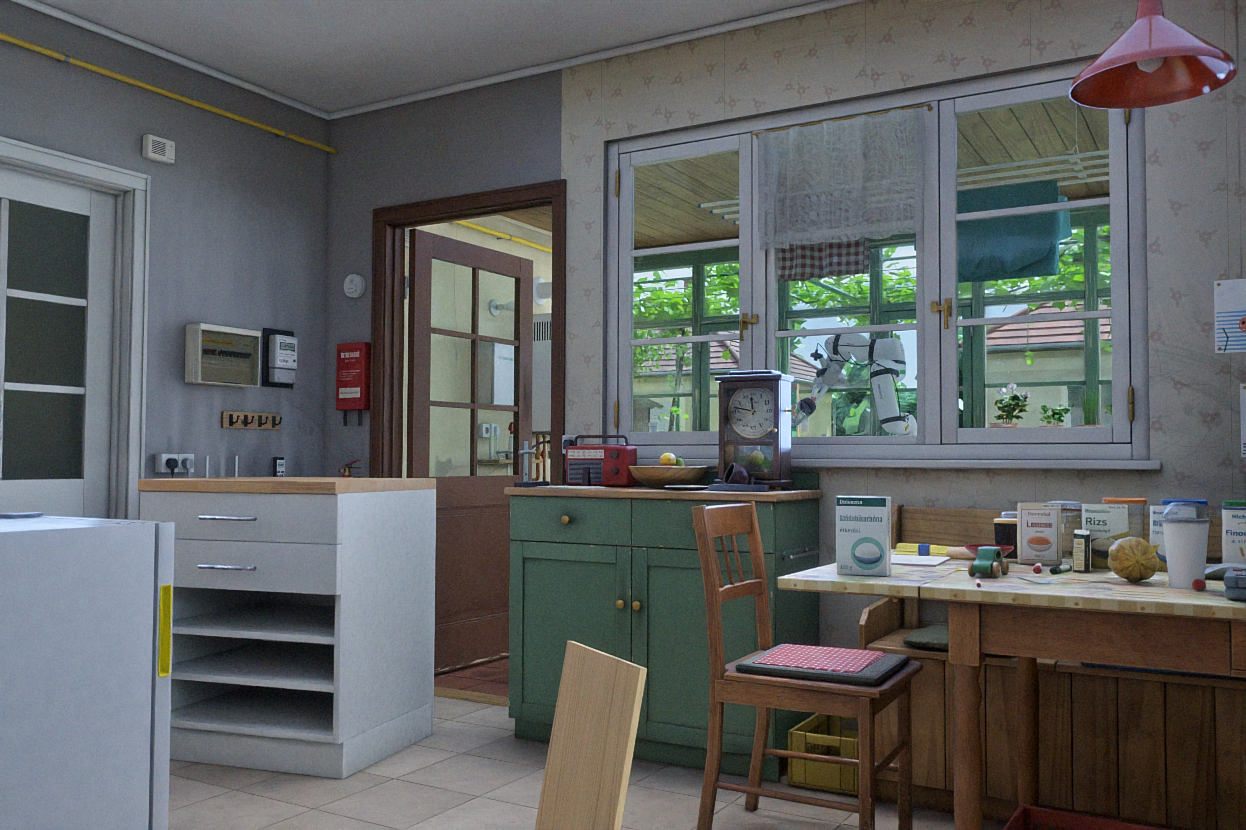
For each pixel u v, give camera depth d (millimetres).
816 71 3672
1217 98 3044
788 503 3361
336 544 3269
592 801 1106
